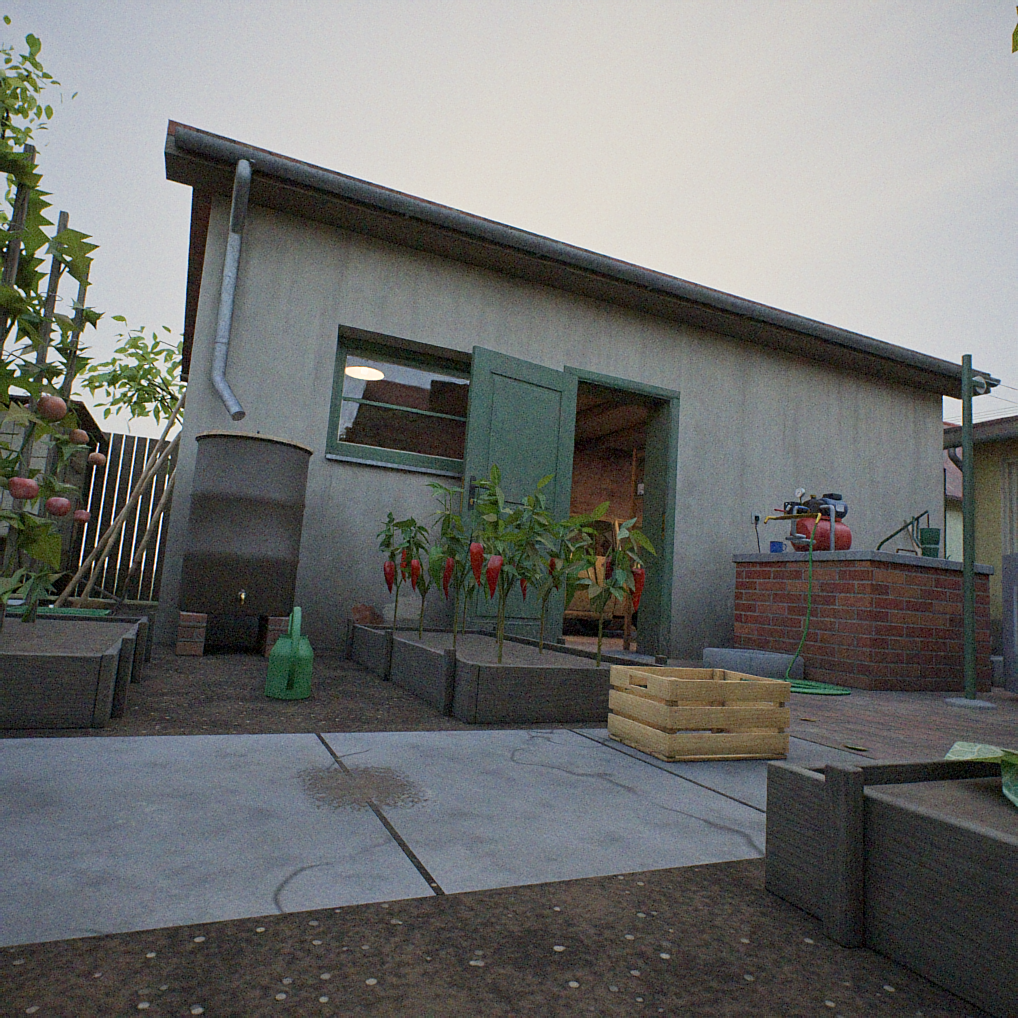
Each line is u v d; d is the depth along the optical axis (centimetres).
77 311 287.2
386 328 448.7
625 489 1006.4
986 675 437.6
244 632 398.1
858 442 624.3
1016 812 94.0
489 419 453.2
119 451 767.3
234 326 409.8
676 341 547.2
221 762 147.1
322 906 85.3
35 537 244.9
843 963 80.6
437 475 454.8
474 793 137.6
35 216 202.7
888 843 84.0
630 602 587.5
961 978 74.8
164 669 277.9
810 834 94.1
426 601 444.5
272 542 349.2
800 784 96.6
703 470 547.7
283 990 67.4
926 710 322.4
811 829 94.1
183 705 206.4
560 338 502.9
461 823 119.3
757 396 578.1
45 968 68.3
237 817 114.5
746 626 485.2
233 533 340.4
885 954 82.7
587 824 123.6
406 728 195.9
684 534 534.7
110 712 180.9
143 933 76.1
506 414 460.2
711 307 525.9
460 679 217.7
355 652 354.1
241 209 394.6
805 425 598.5
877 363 607.1
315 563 417.8
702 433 550.4
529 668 219.2
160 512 464.4
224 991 66.6
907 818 82.2
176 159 380.2
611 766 168.3
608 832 120.1
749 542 561.2
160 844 101.0
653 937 83.5
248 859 97.9
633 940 82.4
